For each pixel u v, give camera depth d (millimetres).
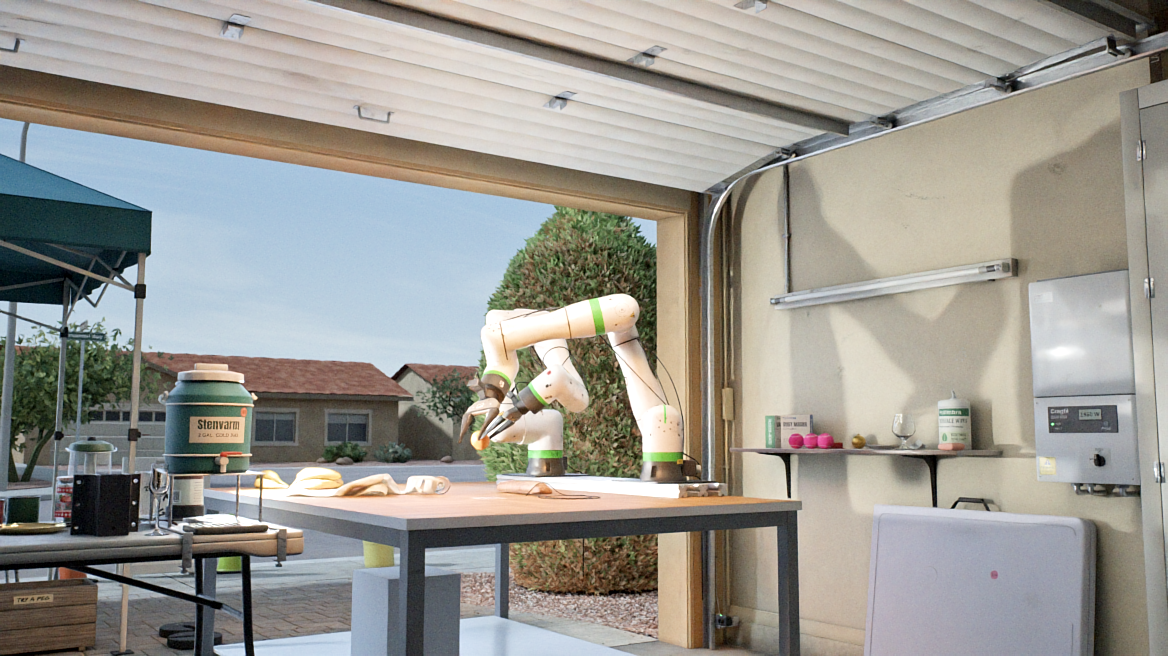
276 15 3167
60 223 4741
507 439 3959
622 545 6543
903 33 3319
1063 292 3588
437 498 3175
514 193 4736
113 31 3202
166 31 3231
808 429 4576
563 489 3759
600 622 5591
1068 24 3279
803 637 4629
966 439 3940
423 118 3966
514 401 3775
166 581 7159
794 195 4899
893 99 3941
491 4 3089
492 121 4049
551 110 4011
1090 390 3486
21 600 4680
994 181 4020
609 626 5494
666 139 4374
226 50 3369
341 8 3000
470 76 3692
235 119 3878
